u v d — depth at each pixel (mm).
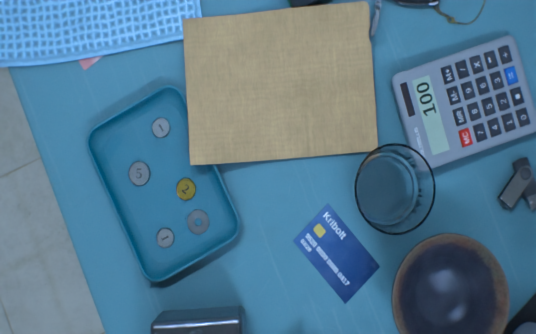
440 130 760
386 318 772
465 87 762
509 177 777
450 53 782
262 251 775
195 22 778
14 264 1671
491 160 778
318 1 783
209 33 777
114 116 764
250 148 768
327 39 772
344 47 771
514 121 766
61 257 1672
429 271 759
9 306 1668
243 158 767
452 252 741
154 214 772
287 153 773
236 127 766
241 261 774
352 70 773
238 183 777
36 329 1666
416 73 762
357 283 773
